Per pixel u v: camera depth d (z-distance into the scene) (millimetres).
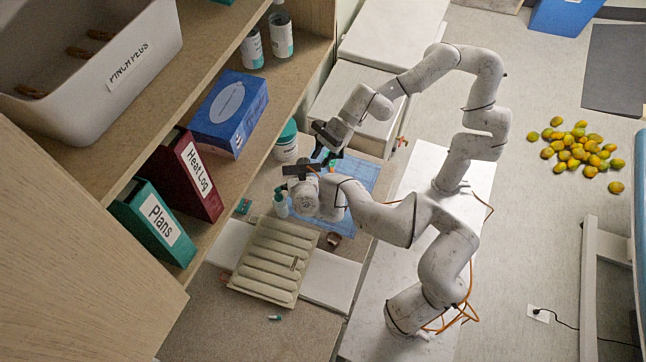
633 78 3194
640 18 3571
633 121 3008
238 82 1039
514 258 2423
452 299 845
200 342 1299
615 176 2750
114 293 584
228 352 1283
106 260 540
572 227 2541
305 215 1073
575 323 2232
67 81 483
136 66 582
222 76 1049
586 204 2631
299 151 1716
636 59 3302
